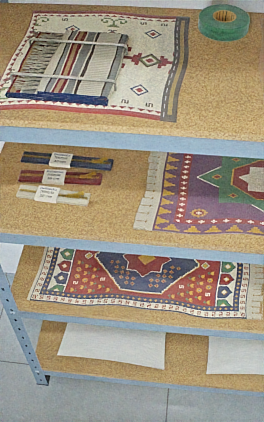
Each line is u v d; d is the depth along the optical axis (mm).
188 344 1575
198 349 1564
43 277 1299
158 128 762
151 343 1499
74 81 806
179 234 985
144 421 1553
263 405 1575
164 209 1018
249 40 909
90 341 1504
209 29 899
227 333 1221
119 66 832
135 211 1024
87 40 881
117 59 841
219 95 809
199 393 1606
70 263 1325
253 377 1502
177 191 1048
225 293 1259
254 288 1271
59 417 1565
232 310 1229
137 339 1499
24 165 1113
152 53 884
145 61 869
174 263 1318
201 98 805
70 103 801
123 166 1104
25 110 795
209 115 778
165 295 1259
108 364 1539
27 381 1641
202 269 1305
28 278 1305
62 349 1521
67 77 808
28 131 792
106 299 1255
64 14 975
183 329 1230
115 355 1496
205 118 774
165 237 982
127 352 1490
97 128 775
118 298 1256
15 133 799
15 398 1605
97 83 801
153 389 1617
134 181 1076
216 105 793
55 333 1608
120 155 1126
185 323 1216
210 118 774
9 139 810
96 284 1283
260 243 968
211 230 983
